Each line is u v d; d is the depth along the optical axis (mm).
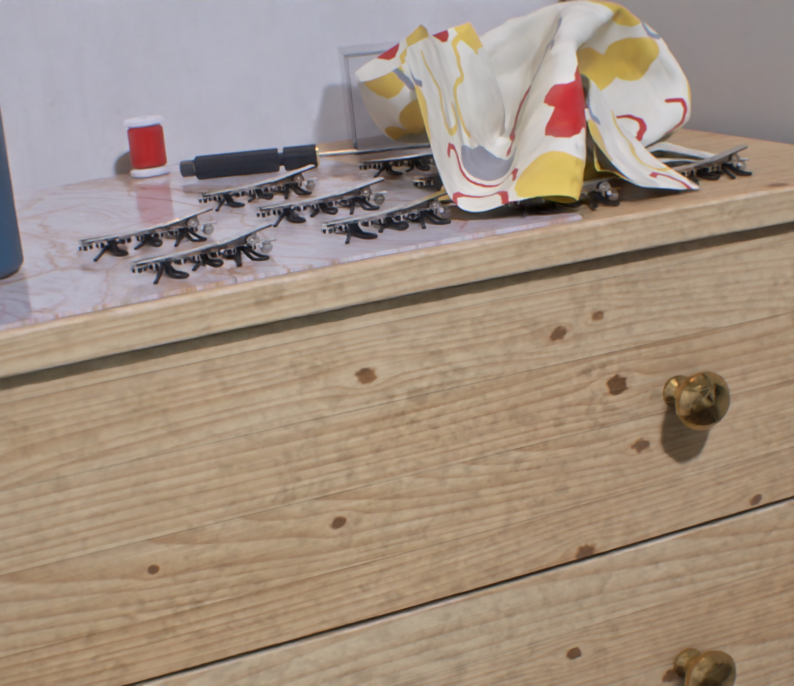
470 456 837
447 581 852
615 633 912
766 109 1070
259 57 1183
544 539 872
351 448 806
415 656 857
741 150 921
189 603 790
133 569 772
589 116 875
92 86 1134
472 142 891
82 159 1147
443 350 813
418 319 802
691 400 852
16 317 720
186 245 846
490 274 802
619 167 861
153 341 734
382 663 849
